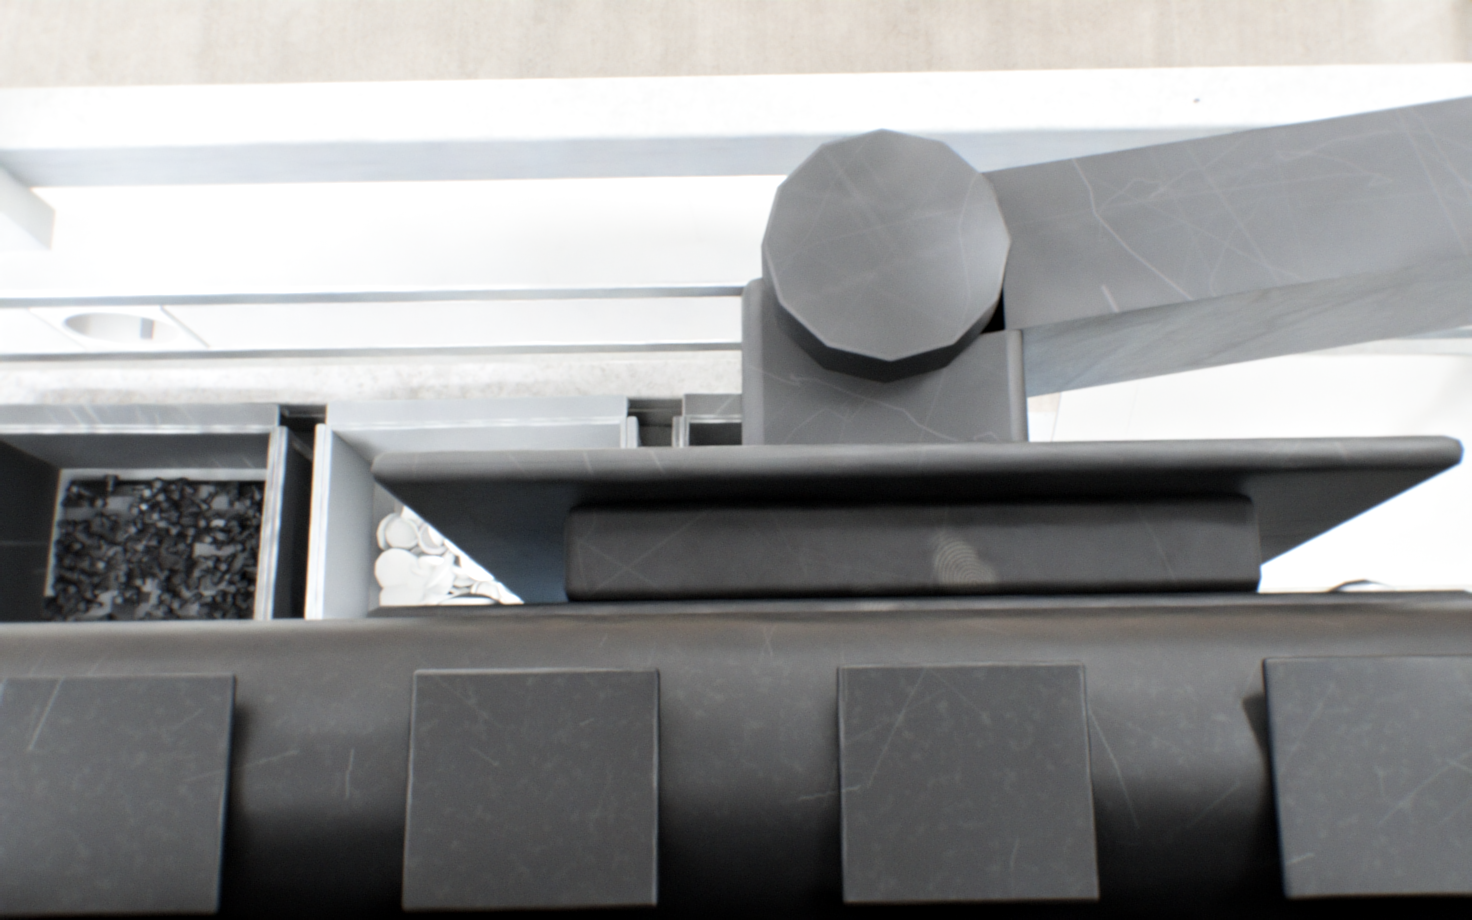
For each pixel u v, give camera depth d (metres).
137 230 0.499
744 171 0.448
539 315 0.521
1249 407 0.568
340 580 0.607
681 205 0.500
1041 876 0.109
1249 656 0.117
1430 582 0.653
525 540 0.193
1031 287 0.205
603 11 1.980
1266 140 0.210
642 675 0.113
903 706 0.112
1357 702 0.112
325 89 0.429
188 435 0.605
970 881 0.109
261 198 0.502
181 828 0.111
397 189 0.502
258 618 0.581
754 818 0.112
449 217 0.499
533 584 0.229
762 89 0.428
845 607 0.155
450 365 0.638
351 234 0.498
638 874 0.109
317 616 0.581
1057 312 0.204
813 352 0.200
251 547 0.644
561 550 0.200
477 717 0.112
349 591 0.619
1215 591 0.166
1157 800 0.112
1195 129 0.425
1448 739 0.111
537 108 0.427
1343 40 1.959
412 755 0.112
